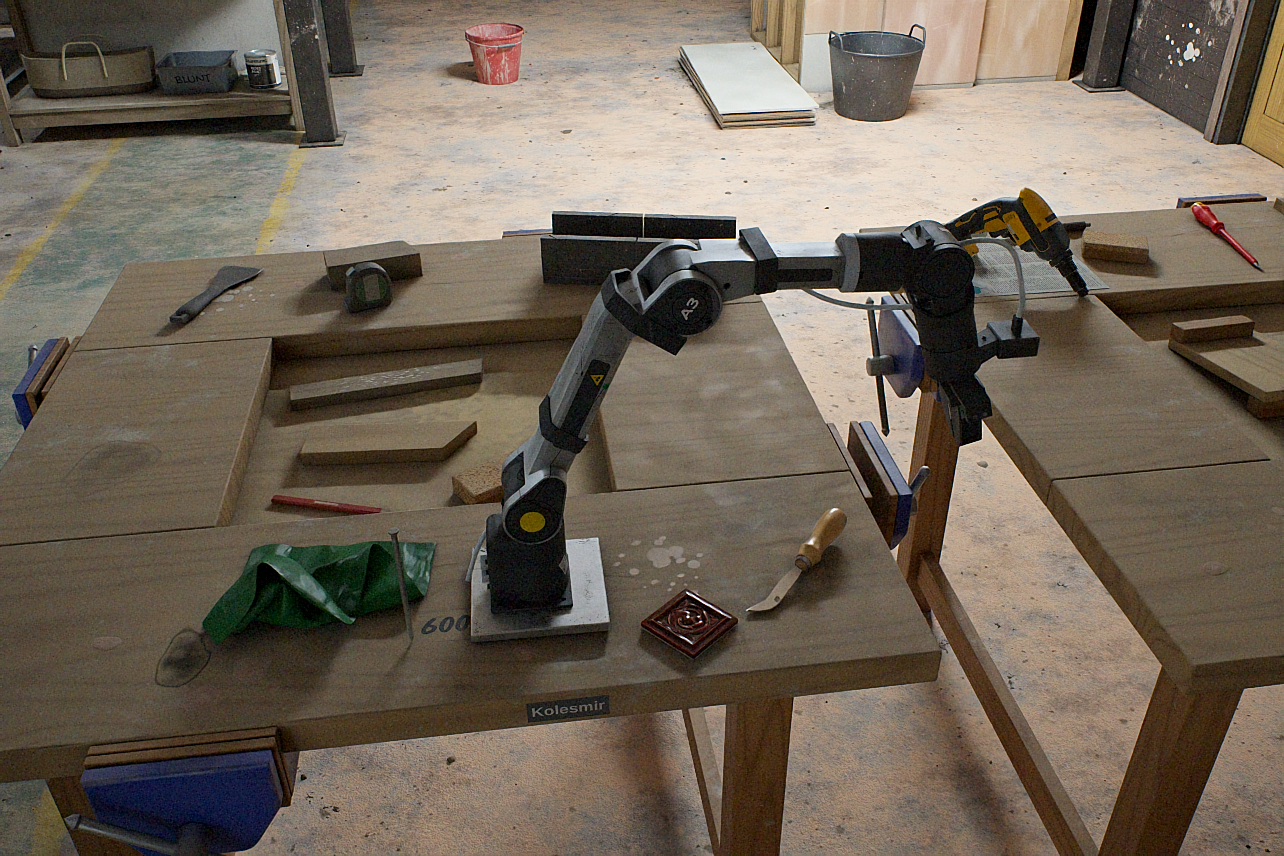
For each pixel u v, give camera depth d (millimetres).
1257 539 1334
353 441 1577
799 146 5068
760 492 1426
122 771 1065
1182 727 1404
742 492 1426
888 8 5535
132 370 1708
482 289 1933
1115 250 1994
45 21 5386
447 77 6086
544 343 1860
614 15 7271
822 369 3365
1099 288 1909
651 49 6536
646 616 1234
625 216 1982
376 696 1138
